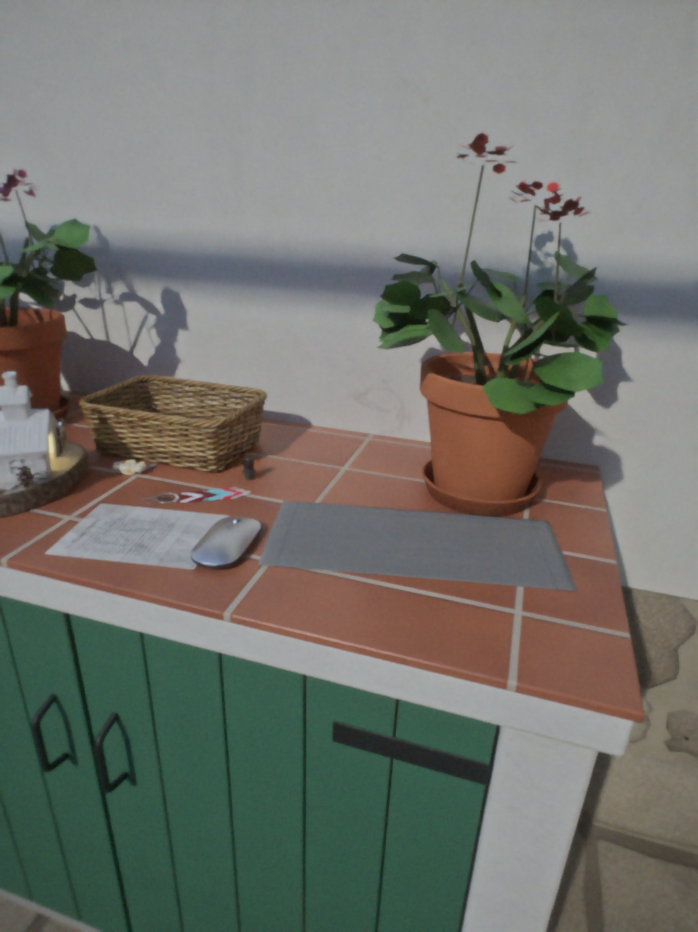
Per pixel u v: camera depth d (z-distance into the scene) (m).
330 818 0.709
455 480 0.797
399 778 0.647
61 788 0.867
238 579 0.645
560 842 0.607
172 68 0.937
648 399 0.914
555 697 0.511
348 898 0.760
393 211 0.920
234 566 0.668
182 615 0.616
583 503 0.845
